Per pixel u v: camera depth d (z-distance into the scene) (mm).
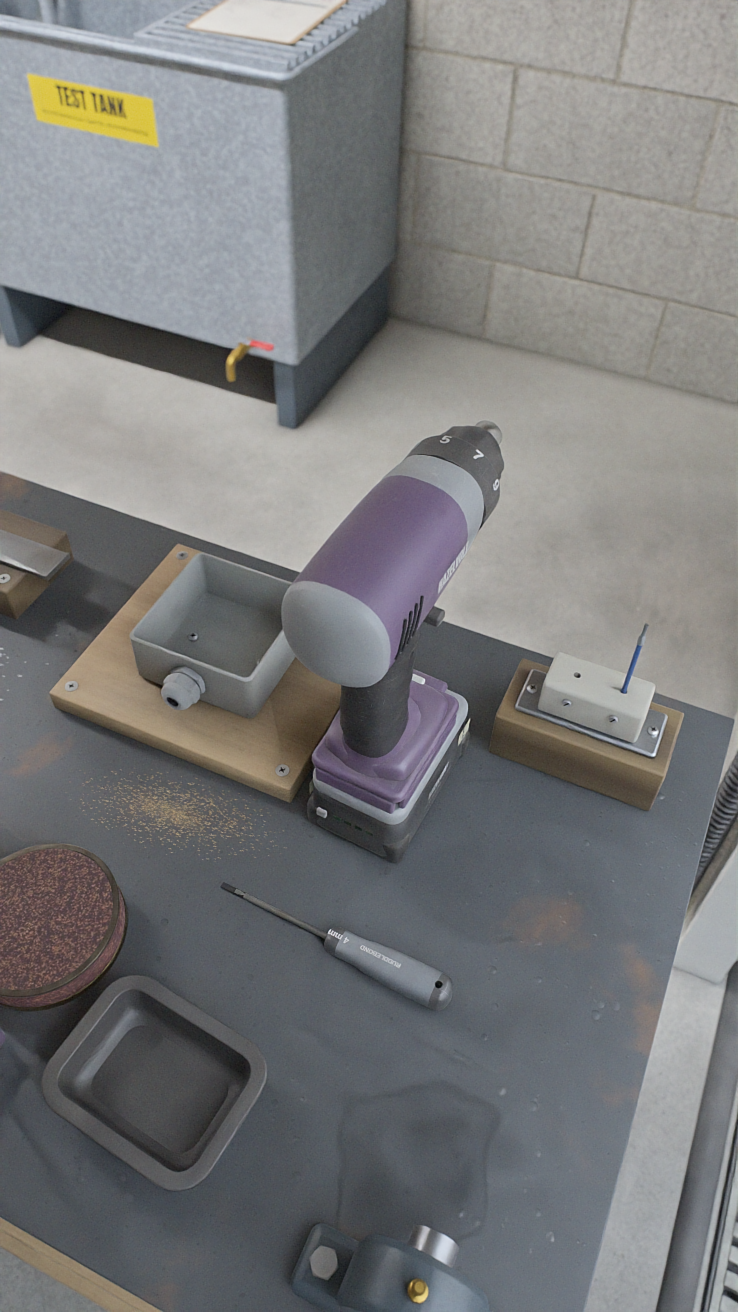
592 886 644
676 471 2308
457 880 645
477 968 605
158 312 2290
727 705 1846
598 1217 517
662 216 2248
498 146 2294
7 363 2549
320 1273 481
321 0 1986
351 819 638
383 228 2434
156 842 659
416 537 478
